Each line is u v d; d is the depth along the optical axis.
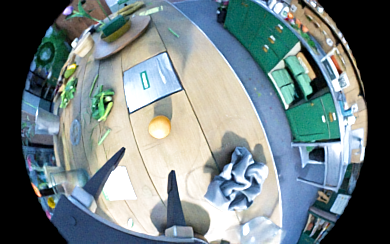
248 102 0.263
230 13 1.008
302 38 0.384
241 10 0.794
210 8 1.605
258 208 0.215
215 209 0.221
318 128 0.602
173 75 0.279
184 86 0.272
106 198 0.221
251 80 1.244
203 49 0.293
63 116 0.273
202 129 0.255
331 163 0.389
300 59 0.678
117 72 0.288
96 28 0.365
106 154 0.246
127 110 0.266
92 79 0.292
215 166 0.241
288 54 0.701
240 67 1.276
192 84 0.272
